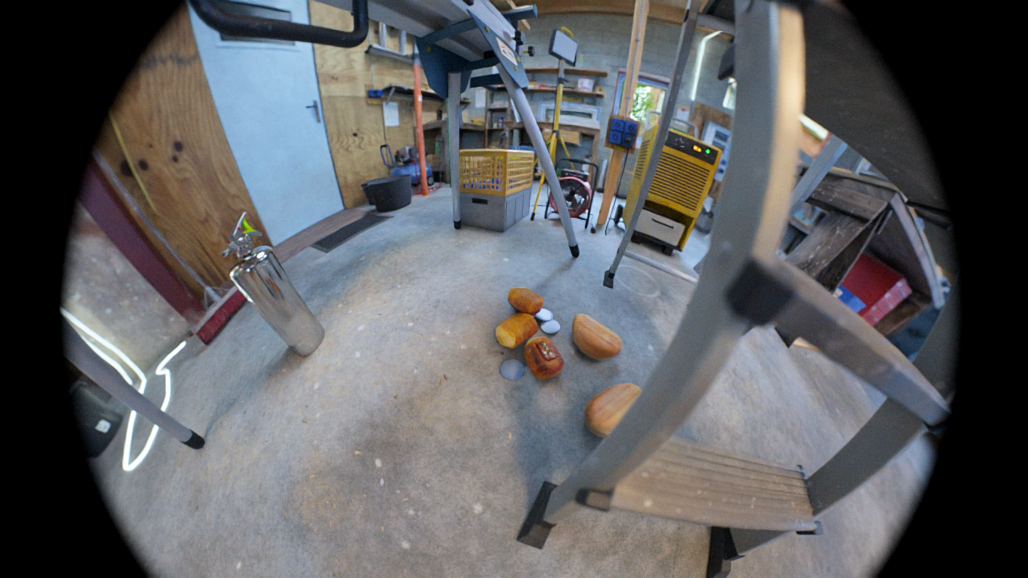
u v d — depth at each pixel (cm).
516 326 47.8
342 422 32.3
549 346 46.0
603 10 79.0
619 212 125.8
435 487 27.1
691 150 62.3
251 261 22.5
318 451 26.1
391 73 114.4
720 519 8.7
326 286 66.7
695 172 68.4
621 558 17.1
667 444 16.7
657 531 19.4
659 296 72.9
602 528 21.9
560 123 174.0
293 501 16.8
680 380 10.5
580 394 42.9
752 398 36.4
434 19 15.8
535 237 102.4
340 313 56.2
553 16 102.5
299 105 66.7
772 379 40.0
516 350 51.4
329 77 70.4
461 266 78.4
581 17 95.1
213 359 30.2
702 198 74.7
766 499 8.0
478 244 93.1
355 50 69.9
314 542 13.2
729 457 13.5
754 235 6.0
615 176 106.1
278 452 22.3
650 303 68.8
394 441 32.1
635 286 76.3
